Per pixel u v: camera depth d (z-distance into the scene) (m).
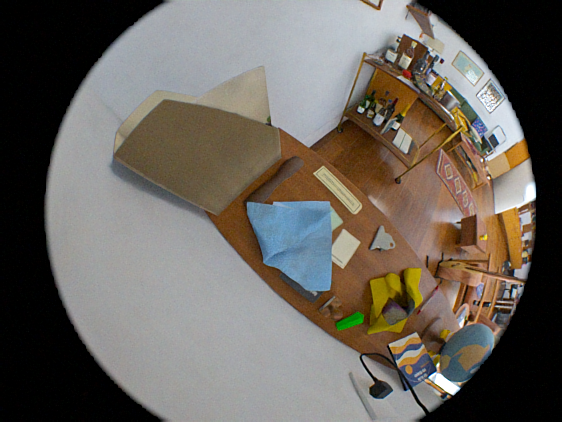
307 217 0.359
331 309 0.279
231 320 0.125
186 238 0.188
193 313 0.091
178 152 0.154
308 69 0.463
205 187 0.256
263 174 0.399
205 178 0.239
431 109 1.617
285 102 0.579
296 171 0.400
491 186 1.241
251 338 0.119
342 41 0.361
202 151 0.190
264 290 0.285
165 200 0.201
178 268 0.123
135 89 0.116
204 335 0.079
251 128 0.235
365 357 0.257
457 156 1.307
